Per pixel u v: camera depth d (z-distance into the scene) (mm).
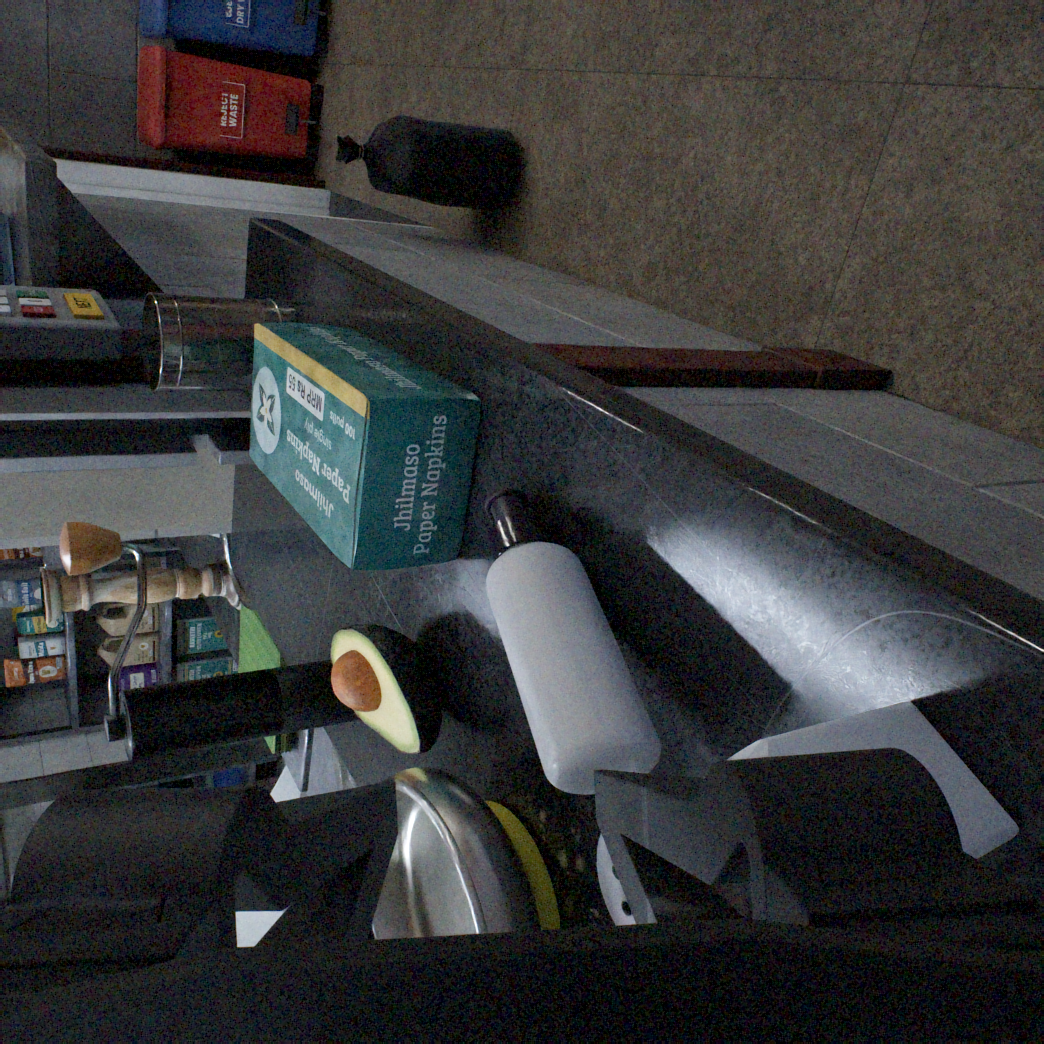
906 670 252
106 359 843
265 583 818
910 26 1362
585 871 401
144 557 579
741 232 1691
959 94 1305
